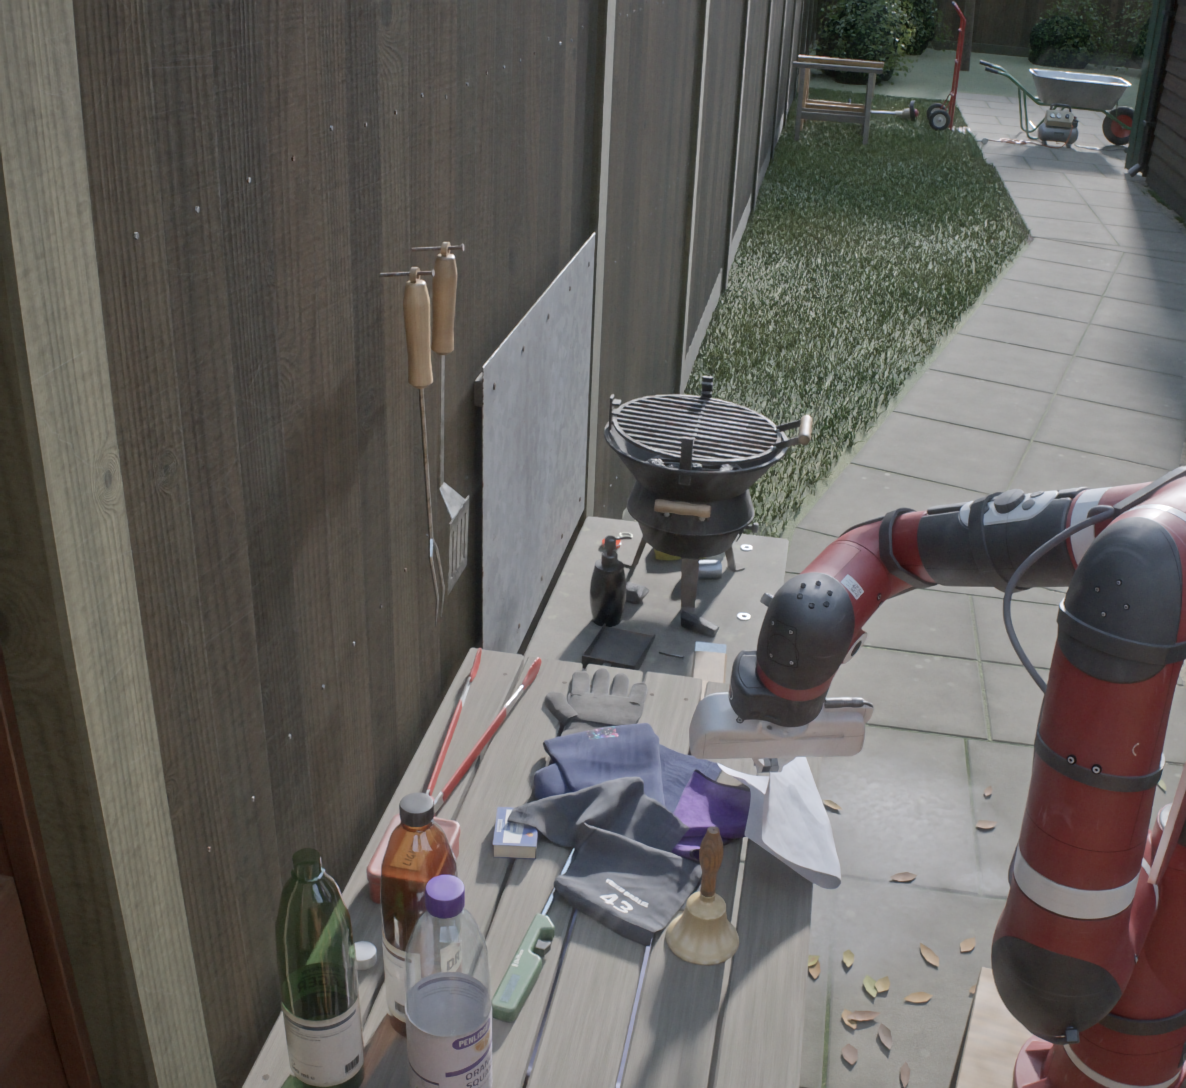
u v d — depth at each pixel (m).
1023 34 18.896
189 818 1.129
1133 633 0.969
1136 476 4.567
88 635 0.877
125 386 0.939
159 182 0.930
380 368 1.486
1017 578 1.170
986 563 1.247
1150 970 1.277
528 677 1.873
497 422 1.989
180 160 0.970
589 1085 1.252
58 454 0.814
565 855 1.561
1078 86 11.253
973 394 5.258
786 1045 1.306
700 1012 1.344
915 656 3.407
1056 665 1.035
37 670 0.867
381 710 1.661
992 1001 1.543
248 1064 1.313
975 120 12.473
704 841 1.372
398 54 1.409
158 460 0.995
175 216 0.978
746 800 1.619
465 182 1.745
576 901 1.468
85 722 0.885
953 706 3.199
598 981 1.378
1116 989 1.122
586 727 1.792
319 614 1.392
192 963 1.103
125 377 0.937
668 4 3.432
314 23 1.184
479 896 1.490
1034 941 1.101
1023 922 1.108
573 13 2.274
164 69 0.928
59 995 0.998
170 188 0.965
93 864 0.940
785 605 1.305
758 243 7.264
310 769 1.434
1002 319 6.255
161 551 1.021
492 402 1.942
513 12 1.888
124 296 0.918
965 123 12.093
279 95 1.130
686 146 4.240
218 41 1.006
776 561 2.771
